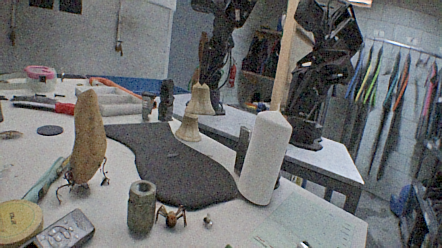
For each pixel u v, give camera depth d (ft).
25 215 0.745
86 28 6.322
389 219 8.846
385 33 10.001
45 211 0.909
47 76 2.384
